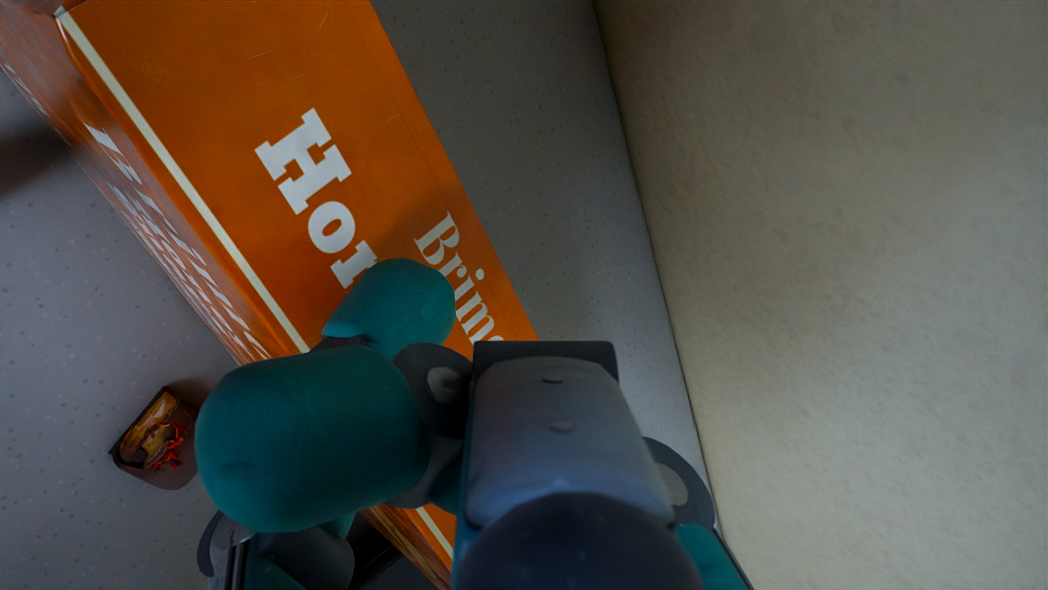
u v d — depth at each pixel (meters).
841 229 0.318
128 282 0.271
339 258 0.185
